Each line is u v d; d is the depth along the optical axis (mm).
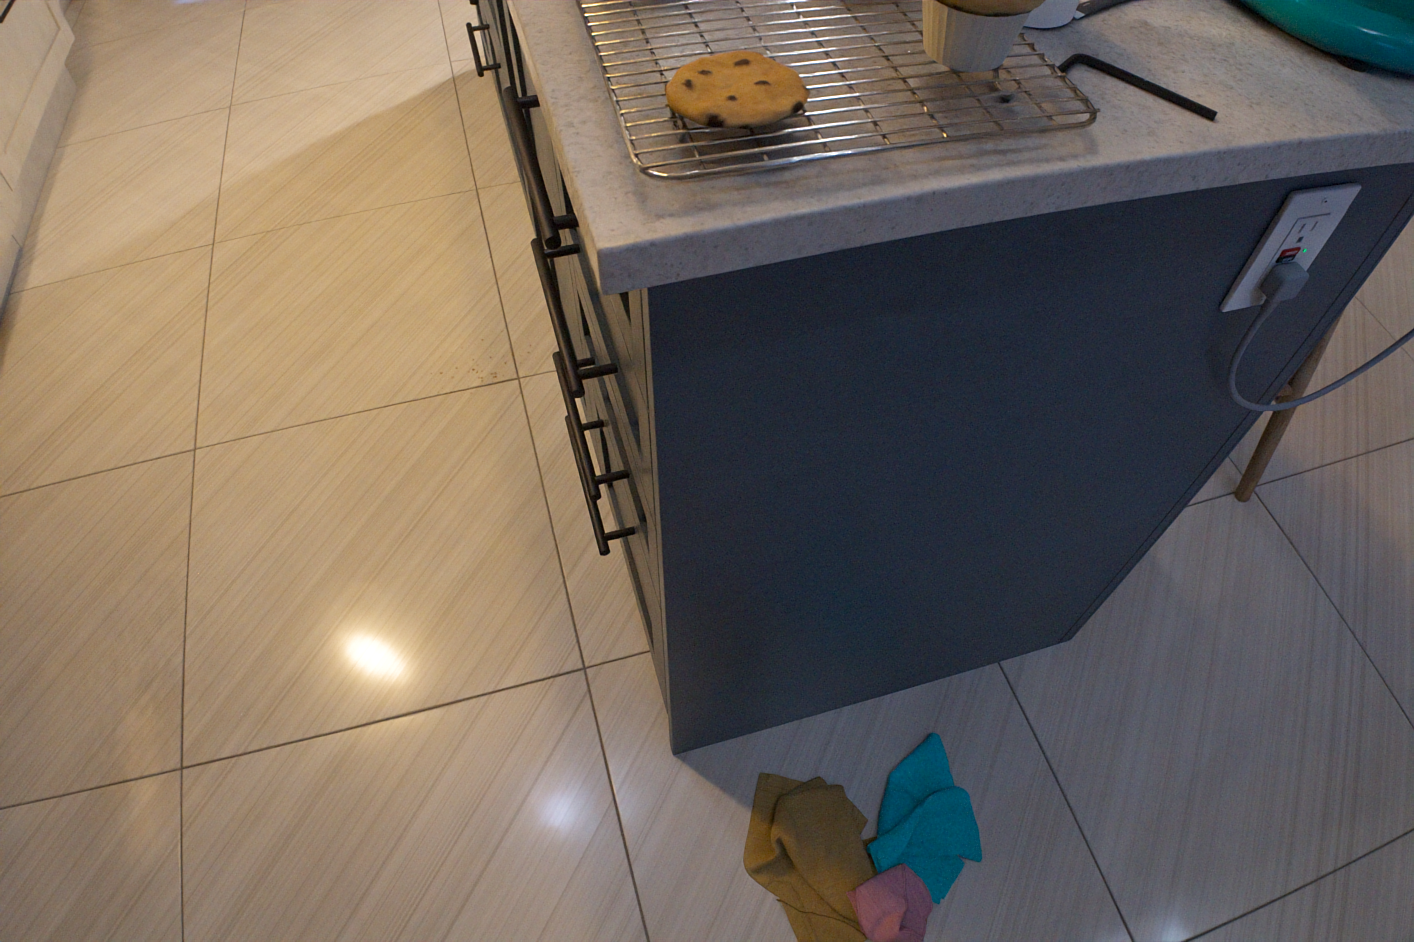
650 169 432
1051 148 445
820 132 451
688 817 1130
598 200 418
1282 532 1379
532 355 1606
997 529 857
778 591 832
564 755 1179
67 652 1258
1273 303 617
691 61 493
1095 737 1187
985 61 447
